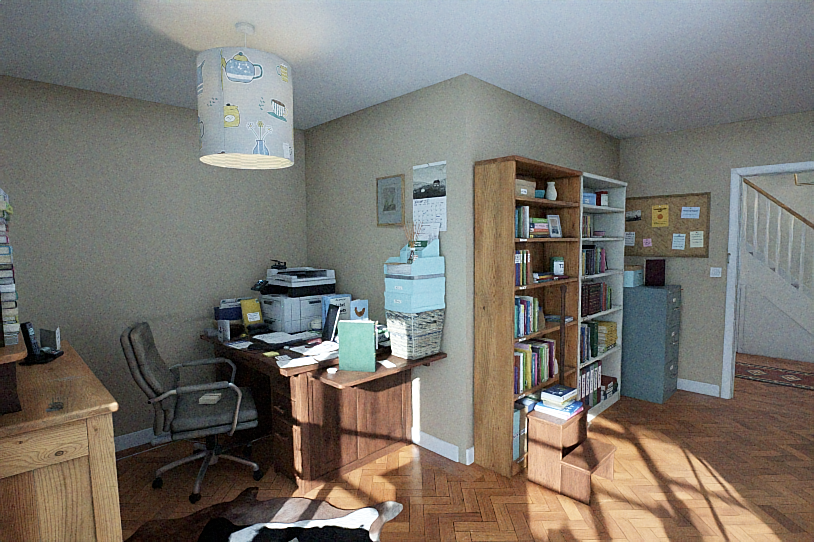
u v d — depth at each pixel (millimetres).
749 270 5314
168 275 3214
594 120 3718
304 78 2701
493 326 2679
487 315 2706
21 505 1218
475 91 2716
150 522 2233
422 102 2908
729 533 2099
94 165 2859
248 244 3640
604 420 3480
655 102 3218
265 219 3736
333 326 3056
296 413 2496
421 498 2456
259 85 1876
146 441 3137
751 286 5313
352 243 3541
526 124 3154
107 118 2896
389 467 2800
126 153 2986
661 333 3765
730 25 2028
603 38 2180
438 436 2981
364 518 2267
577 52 2349
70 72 2511
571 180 3172
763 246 5912
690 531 2125
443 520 2257
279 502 2417
